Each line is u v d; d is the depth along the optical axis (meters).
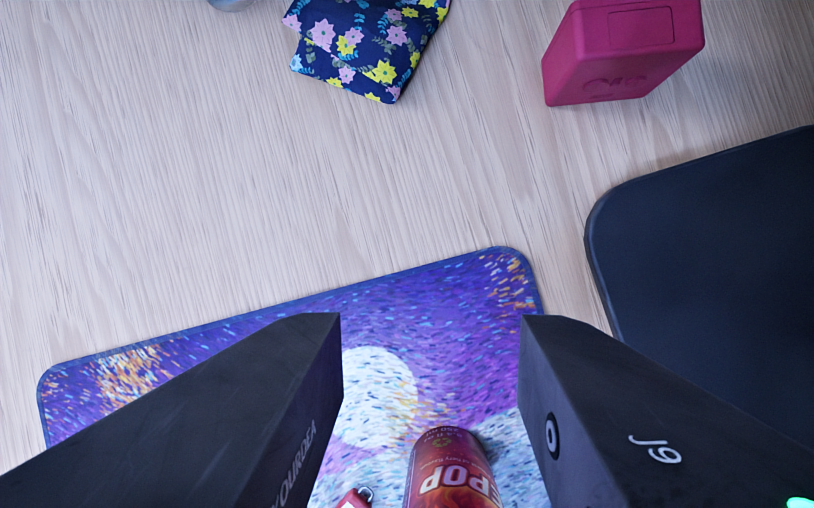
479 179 0.286
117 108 0.304
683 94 0.280
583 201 0.281
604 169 0.281
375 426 0.279
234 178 0.296
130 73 0.304
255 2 0.301
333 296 0.285
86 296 0.298
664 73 0.244
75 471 0.057
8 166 0.307
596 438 0.062
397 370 0.280
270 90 0.298
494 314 0.278
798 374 0.256
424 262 0.285
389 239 0.287
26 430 0.296
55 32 0.310
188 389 0.076
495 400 0.276
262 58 0.299
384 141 0.291
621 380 0.077
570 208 0.281
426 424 0.277
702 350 0.260
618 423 0.065
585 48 0.219
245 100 0.298
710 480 0.054
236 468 0.057
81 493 0.053
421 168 0.288
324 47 0.272
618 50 0.218
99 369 0.293
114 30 0.307
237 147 0.297
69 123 0.305
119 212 0.300
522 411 0.105
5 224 0.305
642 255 0.265
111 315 0.297
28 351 0.299
